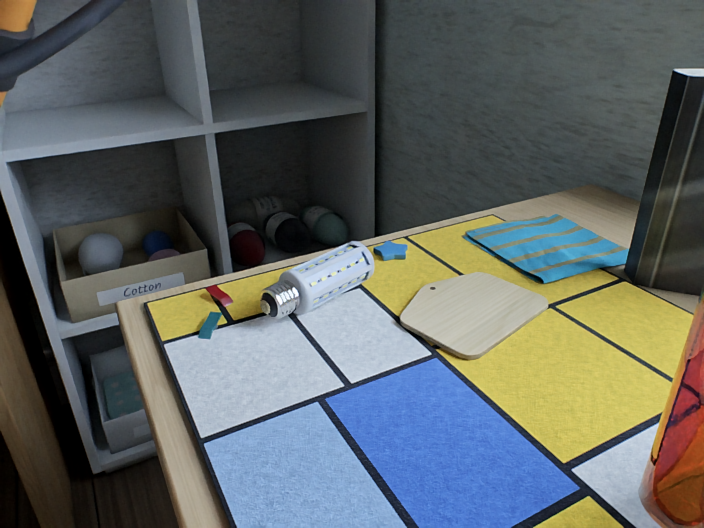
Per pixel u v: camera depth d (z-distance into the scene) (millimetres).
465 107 932
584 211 628
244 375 378
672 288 469
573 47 718
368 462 309
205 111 988
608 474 299
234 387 367
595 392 356
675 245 453
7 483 1226
